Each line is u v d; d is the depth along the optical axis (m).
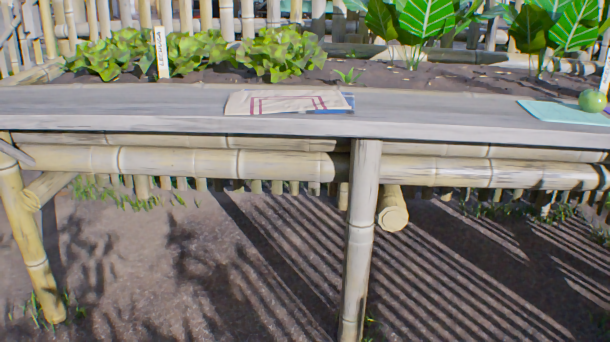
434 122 0.743
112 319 1.251
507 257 1.572
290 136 0.974
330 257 1.573
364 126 0.742
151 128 0.761
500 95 0.941
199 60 1.137
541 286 1.415
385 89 0.949
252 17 1.593
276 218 1.808
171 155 1.020
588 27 1.046
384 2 1.275
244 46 1.096
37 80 1.159
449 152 0.973
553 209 1.823
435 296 1.384
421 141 0.963
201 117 0.749
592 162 0.983
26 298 1.299
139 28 1.637
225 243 1.638
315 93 0.868
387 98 0.870
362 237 0.998
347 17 1.652
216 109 0.786
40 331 1.177
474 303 1.350
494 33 1.565
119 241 1.624
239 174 1.024
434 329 1.251
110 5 7.808
